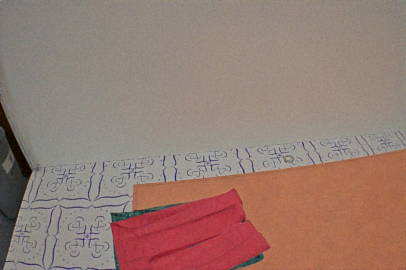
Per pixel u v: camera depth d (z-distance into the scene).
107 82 0.714
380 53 0.749
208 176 0.845
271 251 0.642
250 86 0.788
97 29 0.610
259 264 0.615
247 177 0.838
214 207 0.719
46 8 0.534
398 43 0.724
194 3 0.609
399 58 0.765
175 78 0.740
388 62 0.774
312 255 0.623
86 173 0.856
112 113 0.782
